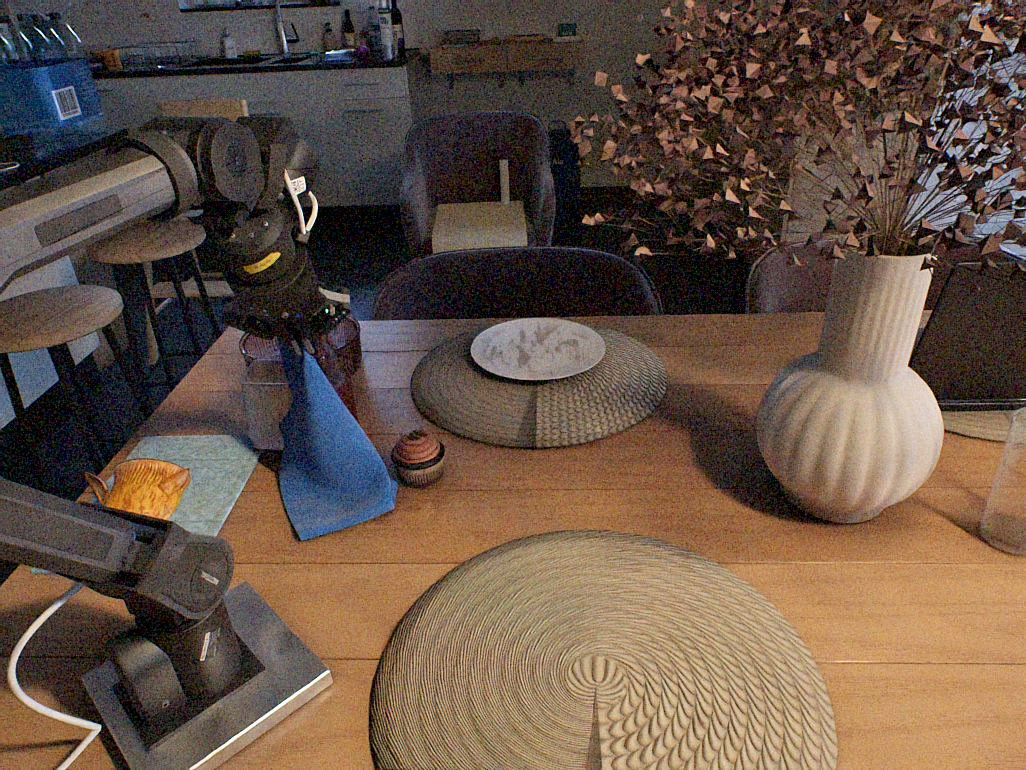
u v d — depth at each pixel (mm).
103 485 790
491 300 1466
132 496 775
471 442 934
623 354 1120
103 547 469
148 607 548
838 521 768
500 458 901
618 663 626
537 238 2561
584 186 4593
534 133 2797
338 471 824
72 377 1889
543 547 755
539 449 915
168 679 567
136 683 547
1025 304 820
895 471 694
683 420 959
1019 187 489
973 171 447
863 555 732
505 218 2699
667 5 4064
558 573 722
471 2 4097
